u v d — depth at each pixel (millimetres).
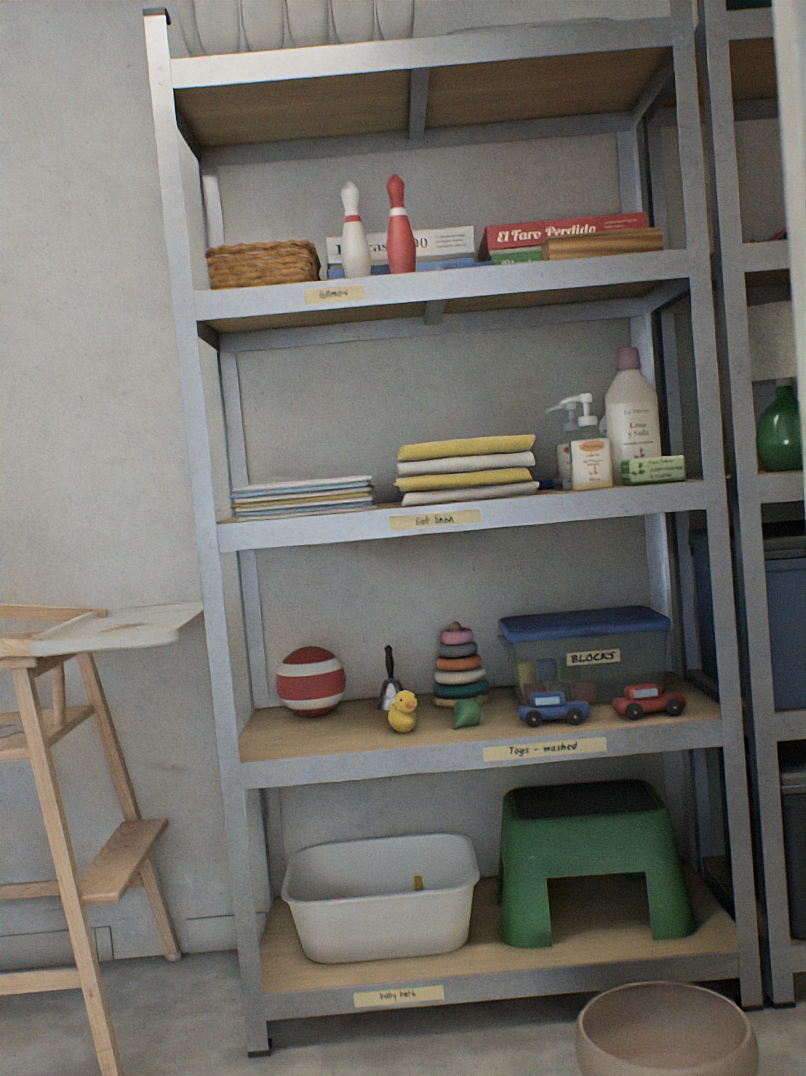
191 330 1729
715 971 1806
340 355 2172
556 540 2200
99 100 2137
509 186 2156
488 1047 1769
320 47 1708
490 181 2155
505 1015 1868
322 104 1948
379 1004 1803
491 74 1874
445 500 1785
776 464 1882
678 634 2214
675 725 1780
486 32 1709
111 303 2161
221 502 2187
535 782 2229
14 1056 1877
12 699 2207
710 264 1802
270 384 2174
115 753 2135
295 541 1755
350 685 2213
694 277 1733
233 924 2231
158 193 2149
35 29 2127
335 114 2007
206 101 1882
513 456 1777
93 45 2130
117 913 2236
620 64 1881
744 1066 1417
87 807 2222
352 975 1839
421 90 1865
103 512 2186
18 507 2184
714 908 1977
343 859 2138
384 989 1801
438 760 1779
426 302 1993
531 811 1960
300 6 1731
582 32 1711
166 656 2205
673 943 1851
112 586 2195
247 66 1708
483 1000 1804
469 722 1871
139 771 2219
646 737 1780
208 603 1756
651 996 1636
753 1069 1435
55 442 2177
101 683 2207
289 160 2140
